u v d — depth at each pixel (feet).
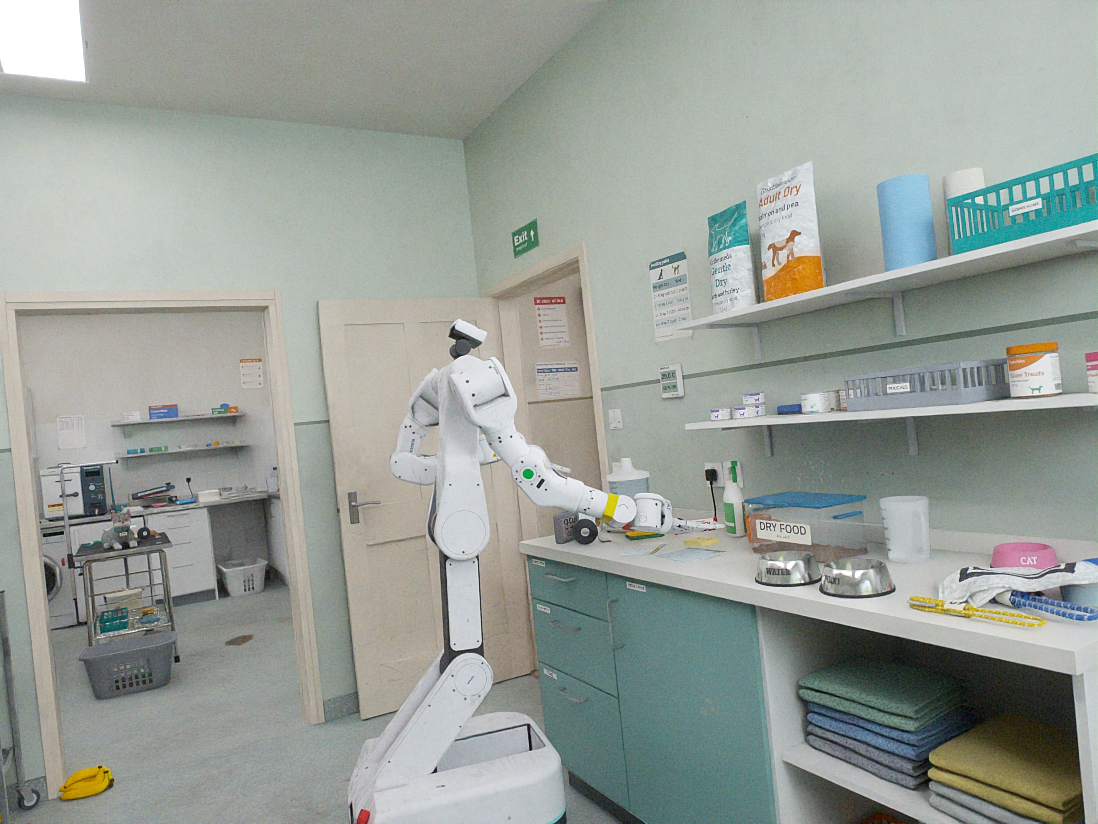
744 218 7.165
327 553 11.849
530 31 9.906
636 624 7.003
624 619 7.168
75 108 10.441
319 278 12.022
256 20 8.971
